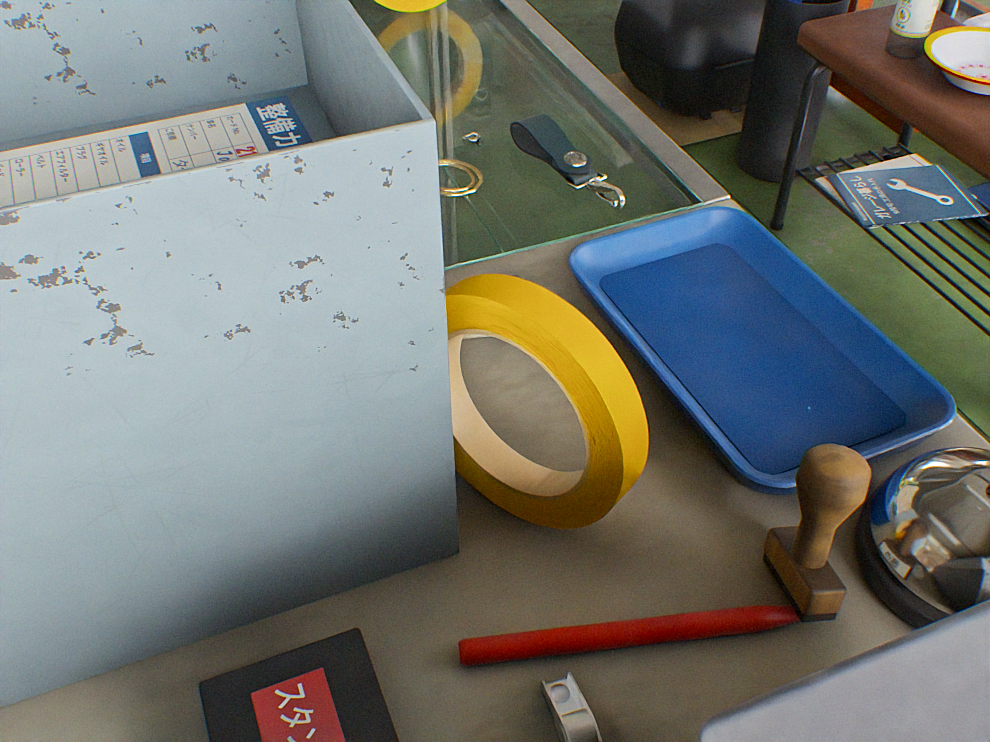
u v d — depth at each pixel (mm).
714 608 382
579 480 372
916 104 1617
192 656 368
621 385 346
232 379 294
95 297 258
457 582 391
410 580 392
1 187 363
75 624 339
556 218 2140
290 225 267
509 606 383
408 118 279
